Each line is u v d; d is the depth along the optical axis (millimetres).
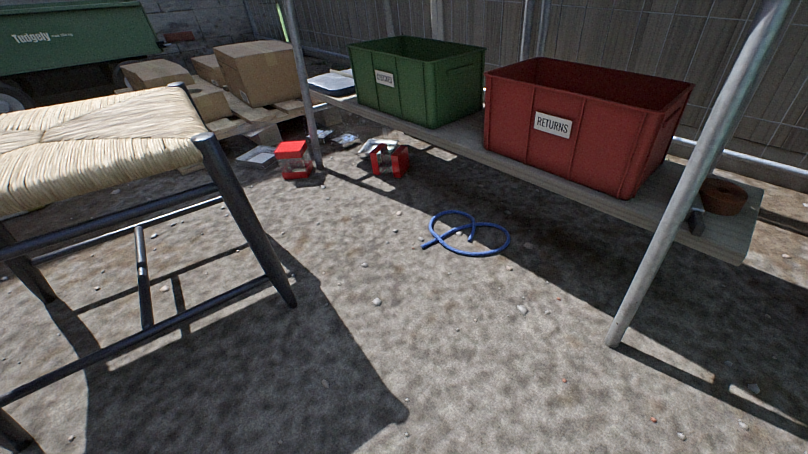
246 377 712
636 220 701
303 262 993
